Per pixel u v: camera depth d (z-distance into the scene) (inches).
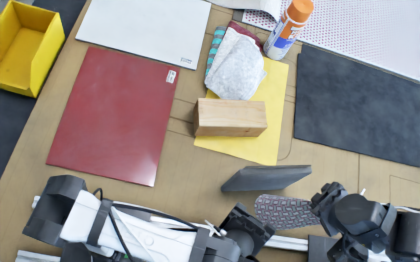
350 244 26.72
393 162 45.89
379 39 54.57
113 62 42.30
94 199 17.51
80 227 16.77
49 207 18.71
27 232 17.68
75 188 17.25
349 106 47.63
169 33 45.58
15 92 38.72
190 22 47.06
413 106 50.42
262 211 35.60
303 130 44.41
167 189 37.86
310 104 46.27
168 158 39.26
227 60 43.14
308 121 45.12
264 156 41.96
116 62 42.39
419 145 47.77
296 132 44.06
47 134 37.27
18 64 40.08
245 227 23.71
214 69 43.03
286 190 40.88
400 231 21.25
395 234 21.90
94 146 37.73
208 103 39.07
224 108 39.29
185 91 43.13
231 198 39.04
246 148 41.84
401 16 58.24
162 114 41.01
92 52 42.20
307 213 31.53
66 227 16.58
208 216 37.67
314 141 44.13
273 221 34.98
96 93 40.21
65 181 17.36
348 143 45.17
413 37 56.69
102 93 40.38
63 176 17.90
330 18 53.77
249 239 23.43
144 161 38.32
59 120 38.18
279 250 37.88
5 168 34.90
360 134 46.18
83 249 32.24
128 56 43.09
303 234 39.20
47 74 40.46
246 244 22.88
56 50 41.09
